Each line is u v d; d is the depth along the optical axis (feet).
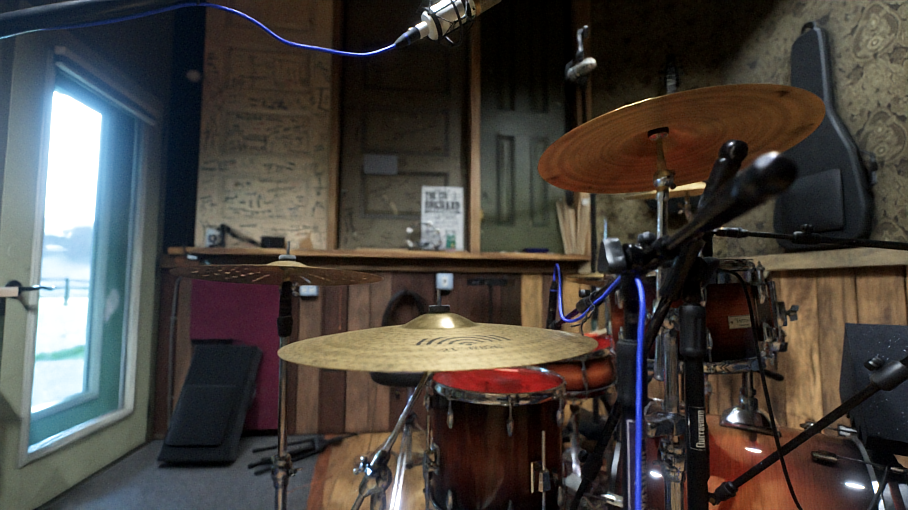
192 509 5.276
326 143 8.445
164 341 7.697
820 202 5.502
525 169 8.895
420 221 8.583
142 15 1.919
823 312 5.684
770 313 2.854
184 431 6.436
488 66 8.940
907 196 4.766
